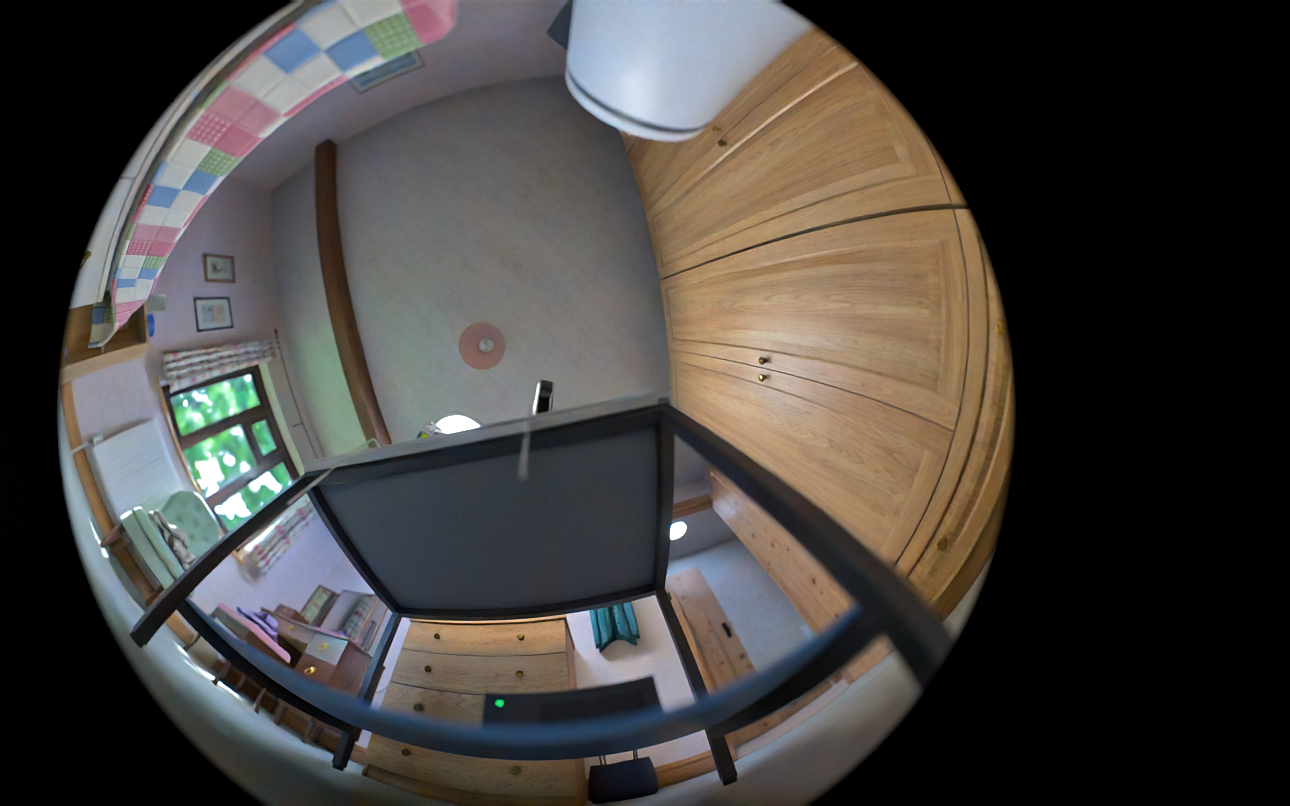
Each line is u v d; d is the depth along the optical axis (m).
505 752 0.209
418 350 2.070
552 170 1.609
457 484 0.805
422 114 1.352
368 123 1.290
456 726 0.136
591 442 0.760
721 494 1.922
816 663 0.128
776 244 0.588
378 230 1.730
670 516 0.800
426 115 1.361
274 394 1.833
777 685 0.169
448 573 0.946
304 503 1.850
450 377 2.144
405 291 1.914
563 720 0.295
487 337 1.891
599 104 0.289
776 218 0.536
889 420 0.318
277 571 1.392
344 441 2.333
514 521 0.850
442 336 2.038
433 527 0.865
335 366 2.094
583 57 0.195
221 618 0.528
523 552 0.897
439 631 1.051
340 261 1.739
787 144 0.325
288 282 1.805
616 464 0.783
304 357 2.055
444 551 0.903
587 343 2.062
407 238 1.771
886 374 0.317
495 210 1.724
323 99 0.761
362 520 0.869
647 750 0.536
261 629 0.649
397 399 2.199
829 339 0.500
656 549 0.887
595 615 1.320
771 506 0.282
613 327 2.020
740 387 1.034
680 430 0.577
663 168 1.015
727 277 0.927
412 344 2.053
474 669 0.841
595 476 0.796
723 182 0.686
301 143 1.090
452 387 2.170
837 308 0.438
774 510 0.275
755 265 0.731
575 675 0.996
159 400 0.649
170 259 0.560
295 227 1.625
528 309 1.980
